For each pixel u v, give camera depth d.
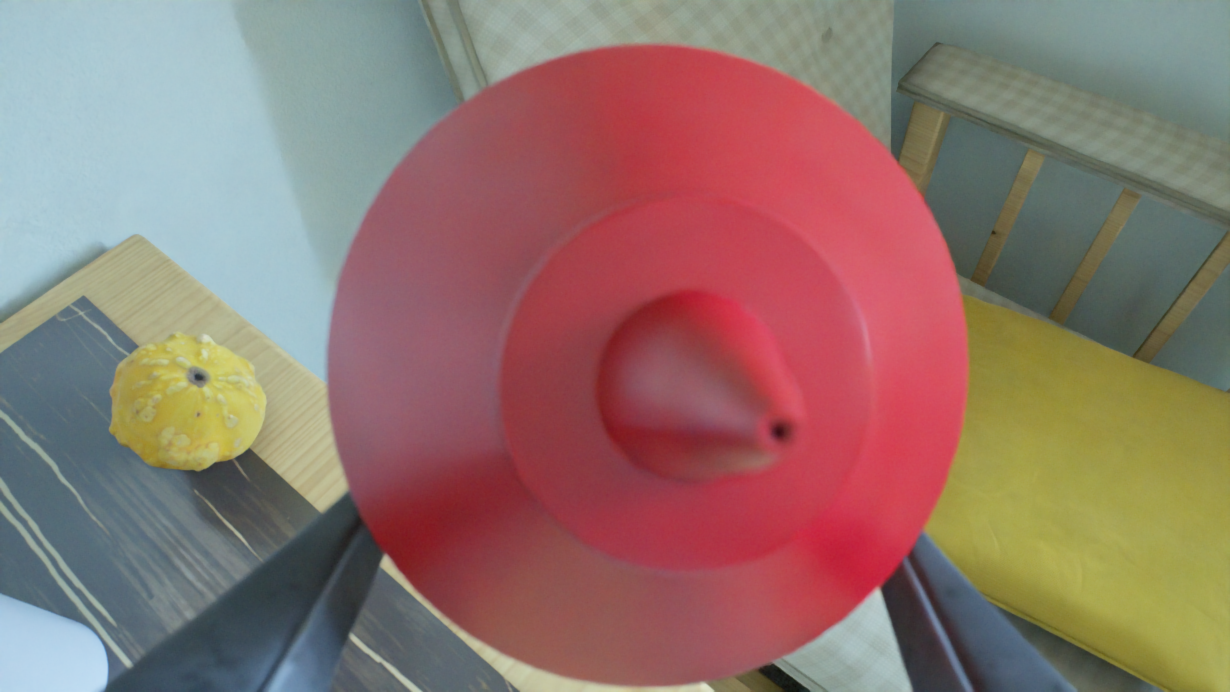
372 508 0.095
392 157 0.667
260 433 0.401
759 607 0.091
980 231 1.185
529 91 0.094
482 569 0.090
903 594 0.108
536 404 0.073
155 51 0.475
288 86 0.558
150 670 0.080
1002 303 0.981
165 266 0.473
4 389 0.422
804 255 0.074
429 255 0.088
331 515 0.109
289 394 0.414
